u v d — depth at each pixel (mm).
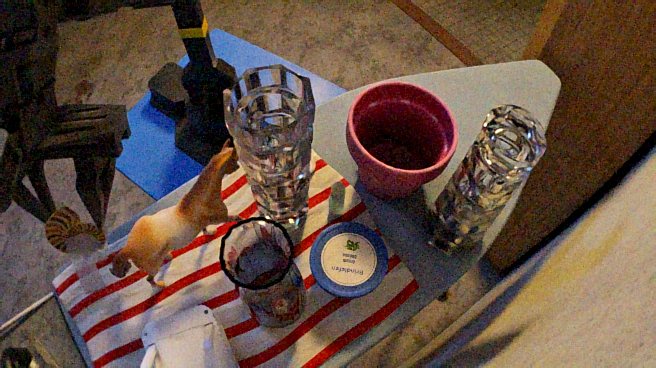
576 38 702
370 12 2027
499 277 1466
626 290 233
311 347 540
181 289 567
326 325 554
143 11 2037
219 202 508
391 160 650
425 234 613
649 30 523
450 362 618
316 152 666
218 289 570
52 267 1420
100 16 2040
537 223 1136
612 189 800
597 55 677
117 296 556
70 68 1866
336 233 559
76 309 542
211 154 859
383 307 565
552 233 1340
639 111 646
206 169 477
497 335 522
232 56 987
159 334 507
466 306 1420
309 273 584
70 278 561
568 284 430
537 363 273
